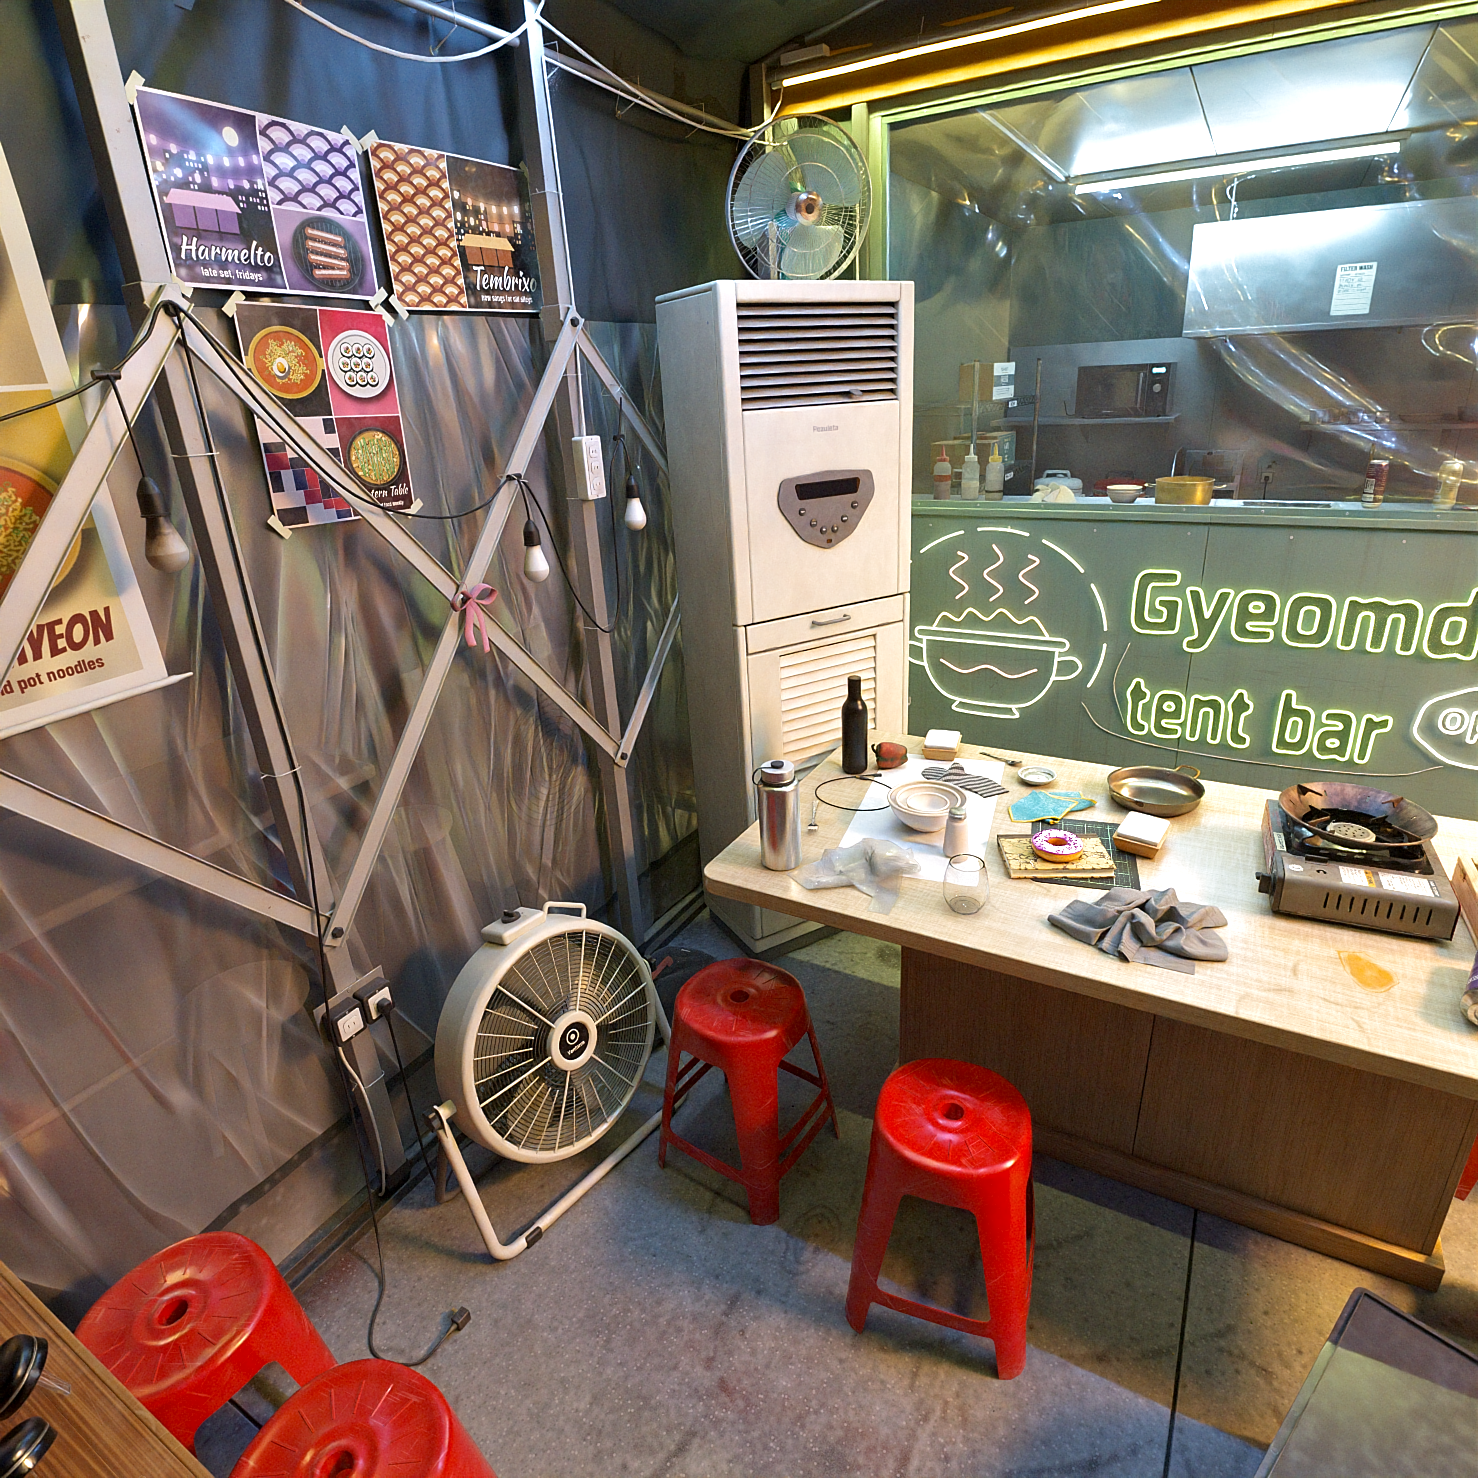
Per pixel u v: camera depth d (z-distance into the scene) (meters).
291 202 1.566
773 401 2.231
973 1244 1.856
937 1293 1.760
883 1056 2.392
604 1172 2.060
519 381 4.378
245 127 1.475
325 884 1.743
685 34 2.358
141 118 1.341
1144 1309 1.701
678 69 2.474
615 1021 2.098
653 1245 1.897
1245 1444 1.470
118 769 2.716
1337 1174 1.728
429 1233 1.951
